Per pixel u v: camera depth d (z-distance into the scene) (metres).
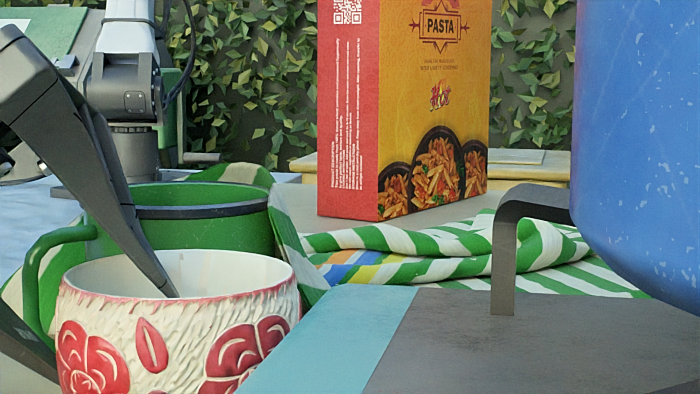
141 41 1.129
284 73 3.099
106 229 0.346
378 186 0.837
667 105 0.122
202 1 3.175
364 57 0.829
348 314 0.262
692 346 0.229
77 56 2.448
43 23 2.521
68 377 0.330
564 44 2.974
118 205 0.344
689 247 0.120
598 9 0.141
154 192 0.485
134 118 1.141
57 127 0.315
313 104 3.166
